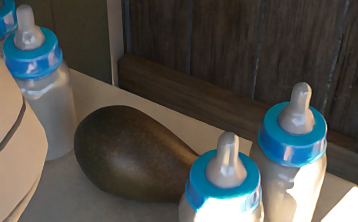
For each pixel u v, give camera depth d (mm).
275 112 387
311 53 1083
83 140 432
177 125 525
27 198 86
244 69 1191
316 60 1087
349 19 999
